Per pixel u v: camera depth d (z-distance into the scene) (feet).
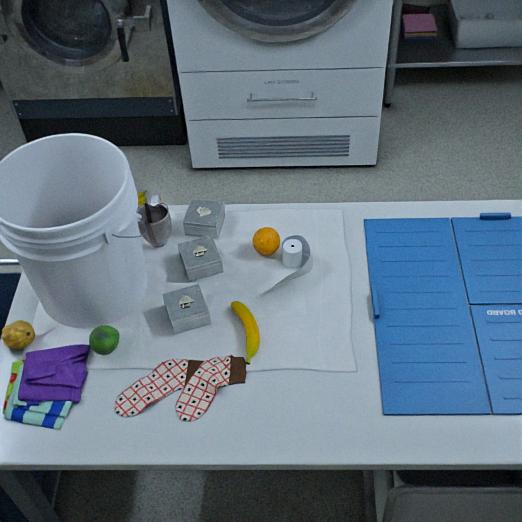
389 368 5.194
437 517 5.766
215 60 9.586
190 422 4.992
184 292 5.548
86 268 5.026
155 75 10.474
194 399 5.095
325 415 4.987
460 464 4.723
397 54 11.532
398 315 5.504
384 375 5.157
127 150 11.555
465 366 5.180
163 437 4.925
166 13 10.054
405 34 11.755
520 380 5.086
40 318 5.640
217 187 10.895
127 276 5.378
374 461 4.749
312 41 9.346
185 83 9.878
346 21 9.121
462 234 6.032
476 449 4.776
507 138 11.380
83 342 5.474
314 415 4.990
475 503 5.564
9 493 5.405
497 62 11.308
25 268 5.153
